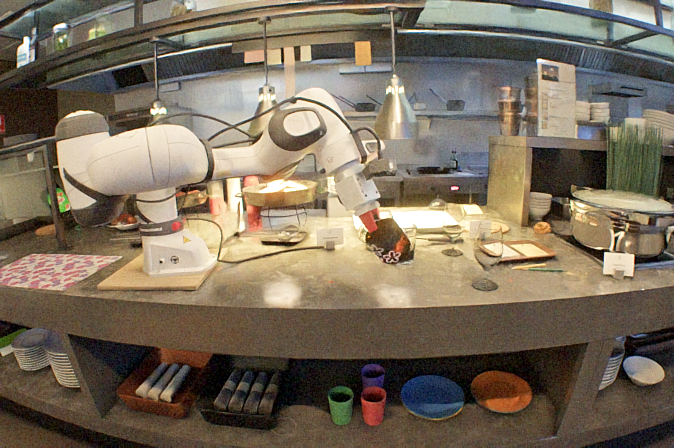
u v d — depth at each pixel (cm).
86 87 324.0
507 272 82.6
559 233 112.0
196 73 359.8
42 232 144.8
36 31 138.4
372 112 339.0
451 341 70.6
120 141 48.4
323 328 72.1
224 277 88.8
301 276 88.1
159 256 87.5
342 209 149.9
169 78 357.6
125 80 366.0
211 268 93.1
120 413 92.9
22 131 332.8
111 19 246.7
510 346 70.0
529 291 71.1
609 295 65.1
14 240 135.9
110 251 114.1
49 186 111.7
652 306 64.8
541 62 110.5
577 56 309.4
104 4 238.9
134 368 110.9
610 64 307.7
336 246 111.2
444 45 323.5
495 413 90.6
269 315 72.4
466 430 86.0
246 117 379.1
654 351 99.8
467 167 362.5
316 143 65.0
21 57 143.5
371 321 70.8
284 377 115.4
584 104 121.7
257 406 98.0
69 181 50.9
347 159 65.1
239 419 89.7
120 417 91.1
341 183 65.9
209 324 74.4
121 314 76.4
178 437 86.5
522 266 83.9
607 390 88.8
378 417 91.1
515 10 125.6
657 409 73.6
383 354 72.6
